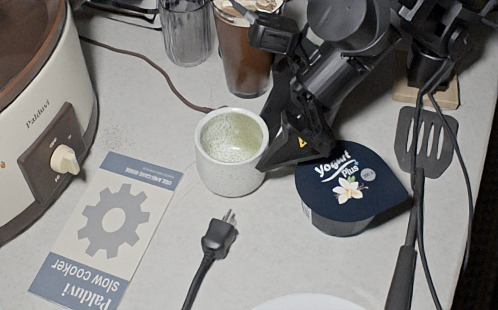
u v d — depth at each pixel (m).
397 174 0.719
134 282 0.632
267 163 0.650
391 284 0.615
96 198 0.692
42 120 0.606
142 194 0.696
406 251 0.634
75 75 0.657
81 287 0.621
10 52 0.760
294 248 0.658
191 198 0.700
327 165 0.653
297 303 0.600
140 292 0.625
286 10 0.910
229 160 0.725
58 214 0.685
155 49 0.857
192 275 0.638
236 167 0.646
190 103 0.777
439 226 0.673
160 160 0.734
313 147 0.602
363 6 0.533
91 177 0.718
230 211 0.660
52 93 0.609
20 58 0.761
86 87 0.702
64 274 0.631
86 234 0.662
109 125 0.769
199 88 0.808
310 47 0.625
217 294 0.624
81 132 0.696
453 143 0.738
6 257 0.649
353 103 0.791
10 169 0.590
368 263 0.646
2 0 0.699
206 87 0.809
